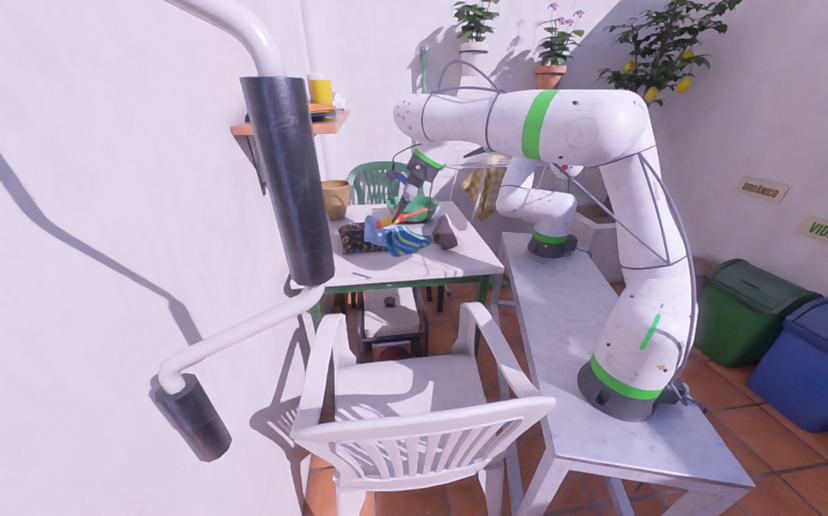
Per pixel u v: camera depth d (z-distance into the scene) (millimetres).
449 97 672
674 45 1576
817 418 1189
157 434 401
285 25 1225
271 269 870
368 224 1088
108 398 335
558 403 655
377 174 1993
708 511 581
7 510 241
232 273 637
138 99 410
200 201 539
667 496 1035
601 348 624
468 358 1037
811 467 1117
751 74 1508
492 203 1845
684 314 547
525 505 722
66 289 298
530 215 1188
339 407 873
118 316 355
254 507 662
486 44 1619
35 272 272
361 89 1805
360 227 1109
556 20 1591
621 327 565
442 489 1052
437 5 1648
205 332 526
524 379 706
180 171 489
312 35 1641
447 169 2133
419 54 1754
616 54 1899
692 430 603
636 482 1072
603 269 2101
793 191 1386
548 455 600
